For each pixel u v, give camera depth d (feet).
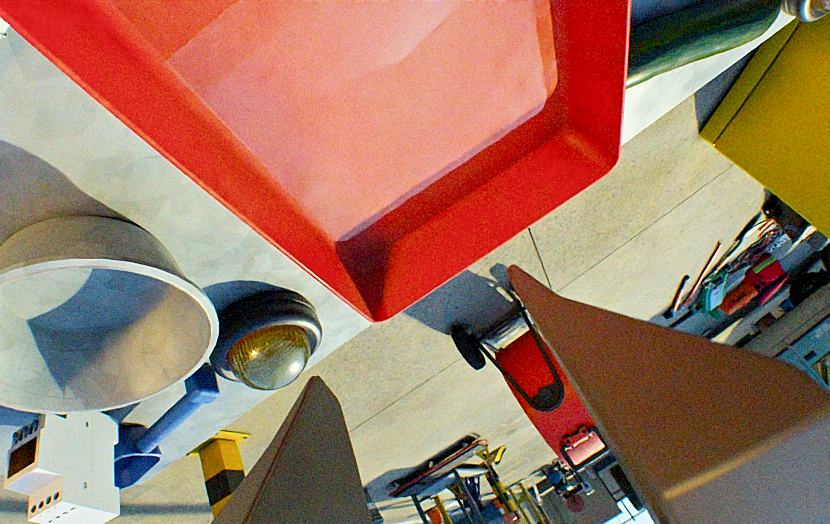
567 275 7.181
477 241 1.100
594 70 0.885
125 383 0.876
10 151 0.591
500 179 1.130
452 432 11.378
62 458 0.915
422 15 0.717
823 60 4.299
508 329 7.356
